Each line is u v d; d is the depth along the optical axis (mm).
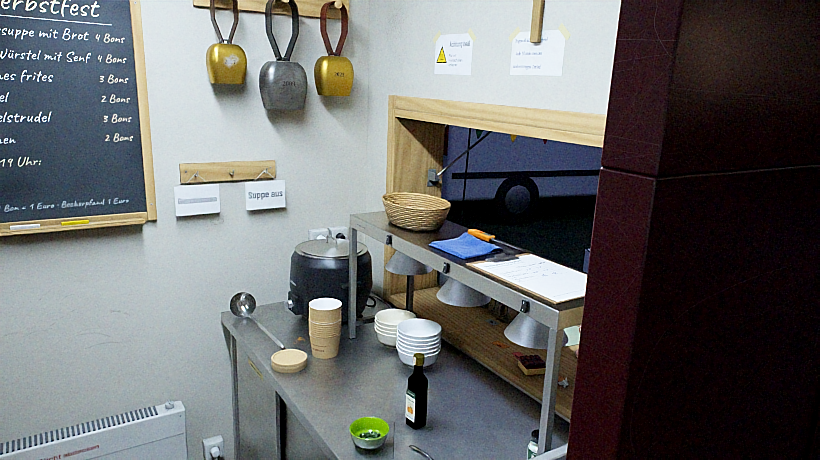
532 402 1824
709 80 326
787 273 418
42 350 2118
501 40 1814
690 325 374
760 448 460
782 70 357
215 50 2084
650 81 321
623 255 348
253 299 2392
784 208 396
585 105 1569
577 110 1593
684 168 334
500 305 2274
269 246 2475
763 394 442
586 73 1556
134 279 2223
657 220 333
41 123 1947
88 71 1981
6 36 1848
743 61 337
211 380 2480
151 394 2360
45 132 1958
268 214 2440
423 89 2192
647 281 342
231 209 2354
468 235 1795
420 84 2206
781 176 385
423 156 2441
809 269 432
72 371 2186
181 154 2206
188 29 2121
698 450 415
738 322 402
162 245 2247
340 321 2053
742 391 426
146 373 2330
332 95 2350
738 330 404
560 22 1612
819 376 481
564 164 7964
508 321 2283
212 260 2362
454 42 2007
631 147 335
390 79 2381
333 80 2329
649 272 341
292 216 2498
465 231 1922
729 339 401
